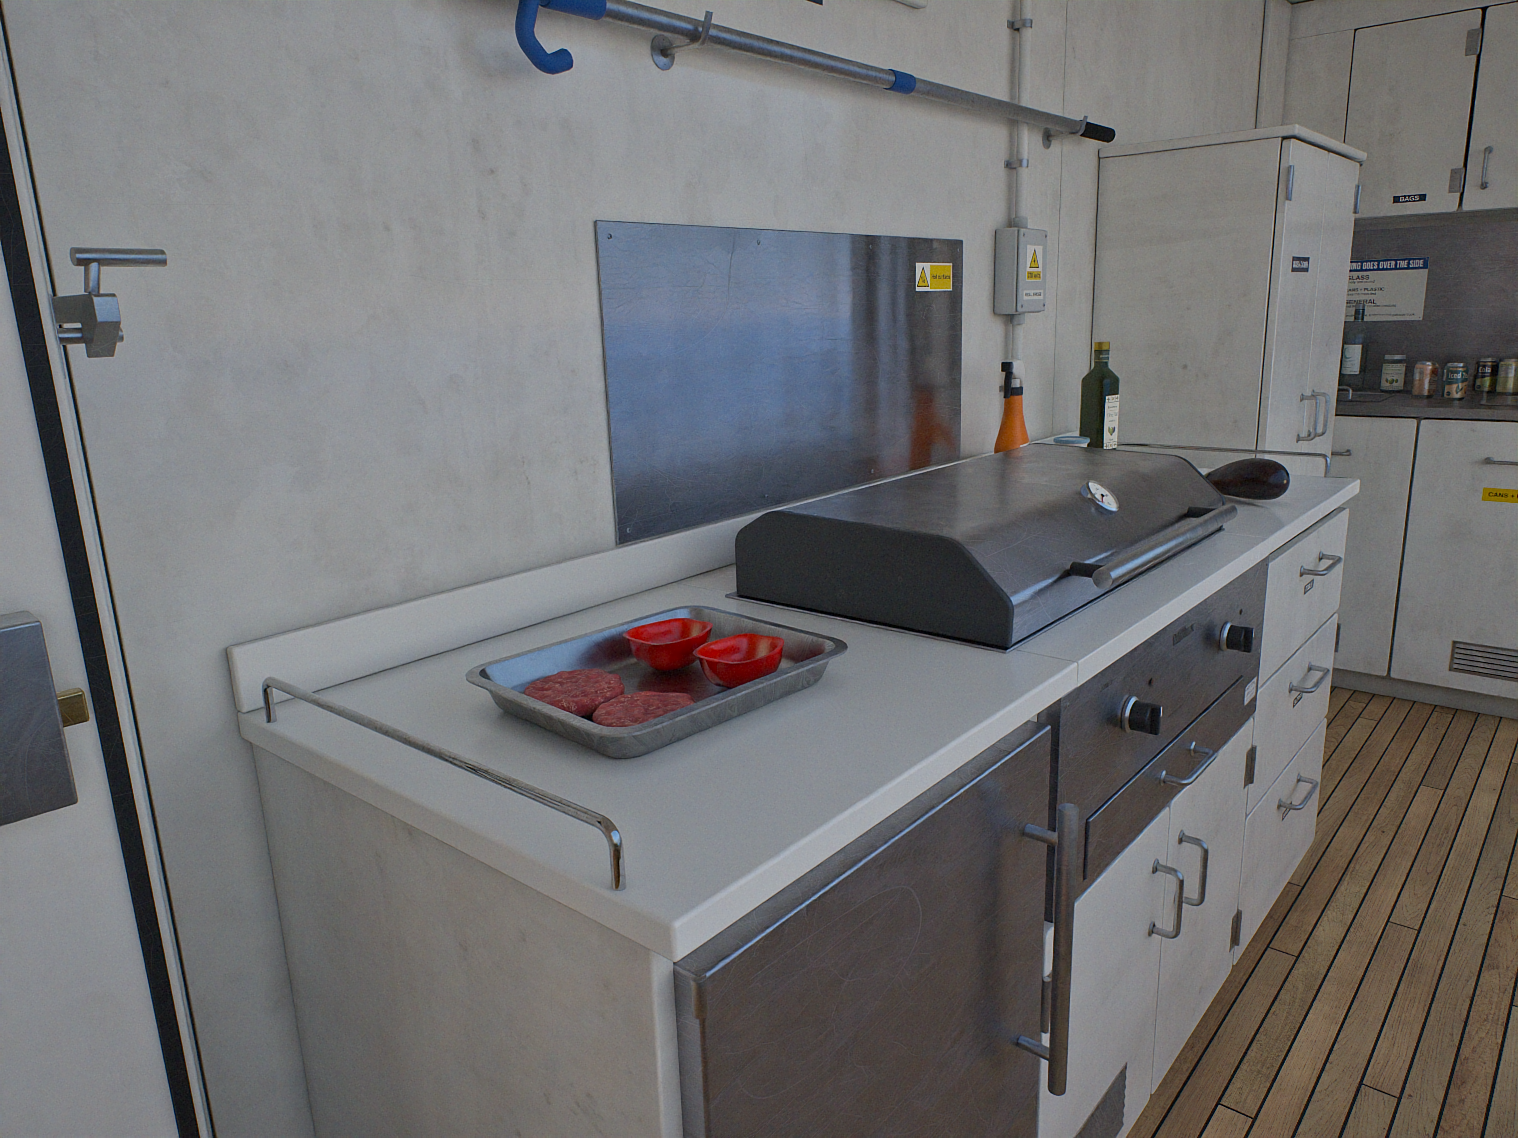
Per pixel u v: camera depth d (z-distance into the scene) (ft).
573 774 2.941
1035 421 7.829
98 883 2.661
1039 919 3.819
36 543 2.458
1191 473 5.619
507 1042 2.835
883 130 5.882
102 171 3.012
